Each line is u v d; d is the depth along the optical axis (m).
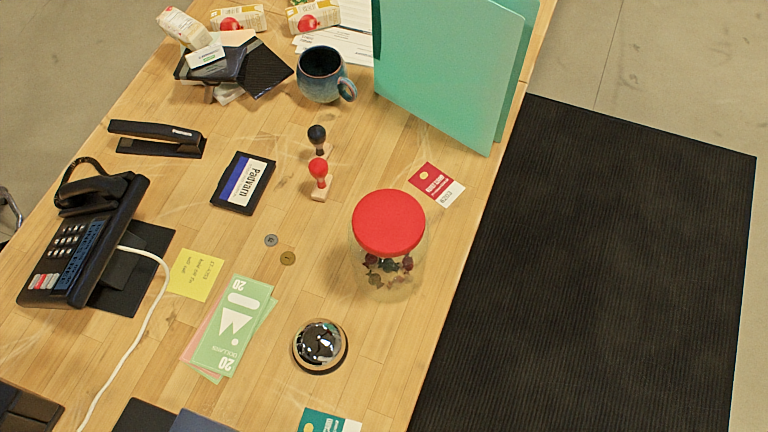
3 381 0.732
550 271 1.941
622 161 2.145
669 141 2.184
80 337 0.875
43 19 2.551
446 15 0.824
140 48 2.460
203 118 1.068
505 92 0.864
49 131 2.259
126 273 0.906
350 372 0.844
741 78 2.335
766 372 1.781
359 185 0.995
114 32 2.507
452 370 1.790
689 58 2.389
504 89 0.860
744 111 2.256
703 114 2.252
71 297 0.771
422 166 1.010
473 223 0.957
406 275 0.915
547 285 1.918
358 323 0.879
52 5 2.592
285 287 0.908
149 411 0.773
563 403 1.739
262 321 0.882
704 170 2.121
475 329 1.851
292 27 1.131
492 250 1.981
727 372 1.775
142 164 1.022
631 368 1.785
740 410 1.729
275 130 1.053
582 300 1.891
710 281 1.916
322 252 0.936
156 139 0.999
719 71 2.354
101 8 2.579
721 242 1.983
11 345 0.870
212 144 1.040
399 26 0.908
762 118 2.239
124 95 1.097
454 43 0.856
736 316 1.862
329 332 0.826
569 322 1.857
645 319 1.858
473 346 1.825
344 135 1.045
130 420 0.777
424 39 0.892
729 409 1.728
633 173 2.119
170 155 1.022
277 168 1.014
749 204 2.056
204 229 0.959
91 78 2.385
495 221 2.034
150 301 0.900
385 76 1.033
